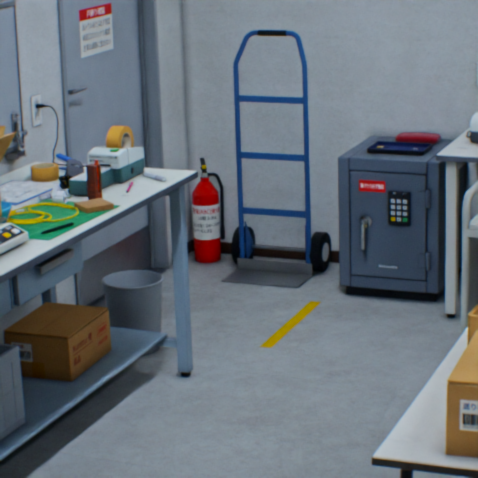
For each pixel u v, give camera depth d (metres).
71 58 5.787
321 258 6.441
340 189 5.990
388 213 5.915
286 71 6.484
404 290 5.992
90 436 4.693
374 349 5.439
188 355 5.191
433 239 5.880
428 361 5.283
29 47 5.332
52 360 4.769
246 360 5.373
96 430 4.743
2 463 4.488
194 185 6.827
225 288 6.296
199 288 6.310
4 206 4.393
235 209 6.773
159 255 6.626
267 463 4.434
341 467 4.381
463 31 6.101
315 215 6.614
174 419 4.819
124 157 4.882
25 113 5.342
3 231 4.093
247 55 6.540
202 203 6.626
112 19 6.104
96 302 6.144
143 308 5.393
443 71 6.186
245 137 6.653
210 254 6.693
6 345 4.356
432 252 5.897
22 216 4.468
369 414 4.798
